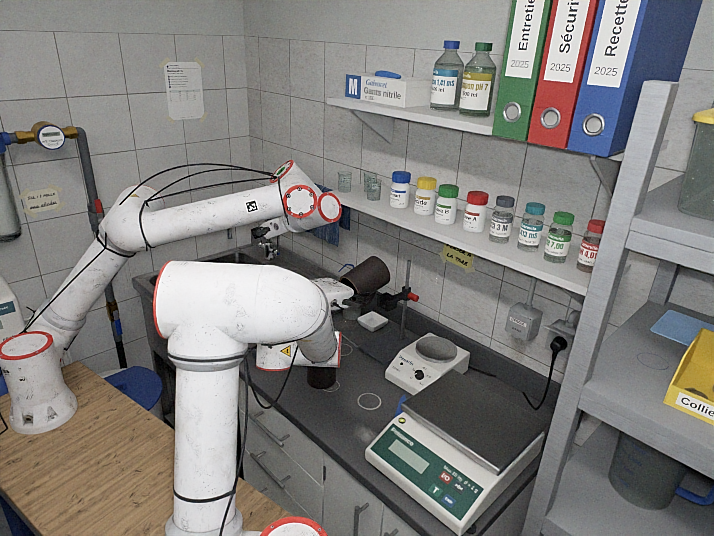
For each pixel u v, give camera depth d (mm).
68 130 1625
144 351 2196
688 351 812
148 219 1111
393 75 1393
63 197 1762
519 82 952
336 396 1421
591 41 843
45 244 1773
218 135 2096
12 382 1172
